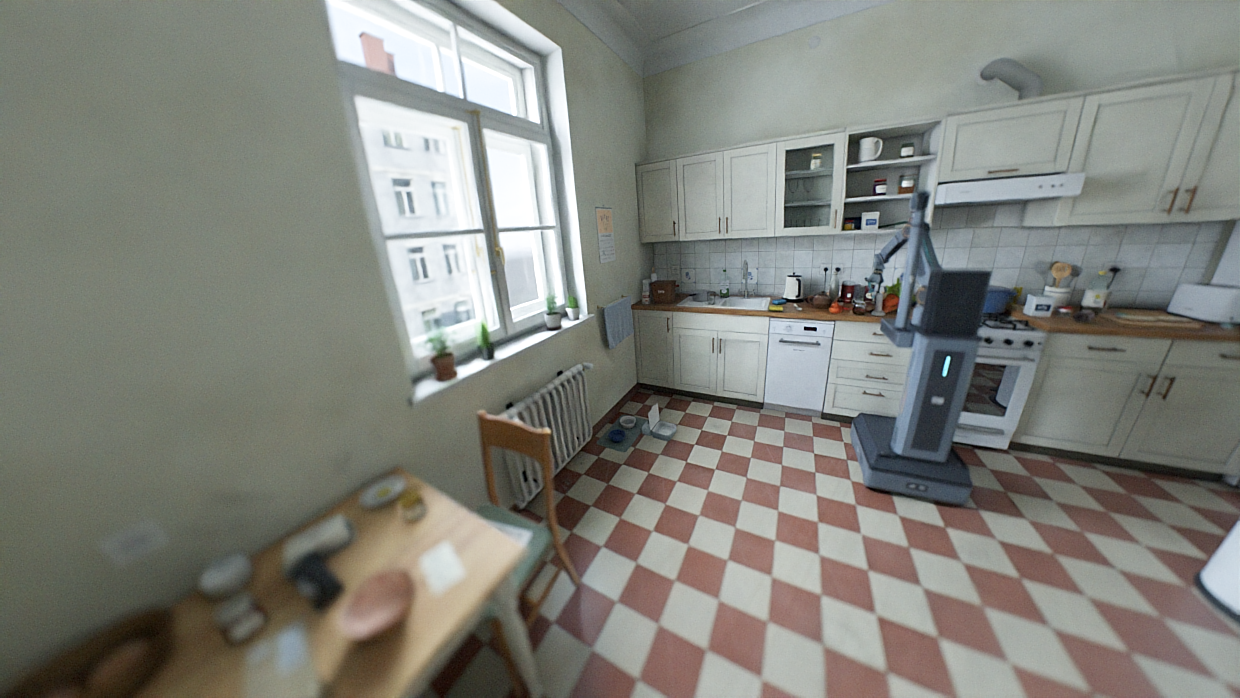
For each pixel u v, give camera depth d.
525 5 1.570
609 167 2.442
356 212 1.020
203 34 0.681
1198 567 1.081
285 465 0.888
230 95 0.734
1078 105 1.447
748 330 2.465
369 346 1.088
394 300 1.261
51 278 0.540
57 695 0.476
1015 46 1.673
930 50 1.866
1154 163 1.371
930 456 1.524
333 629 0.629
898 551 1.353
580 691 1.007
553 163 2.104
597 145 2.274
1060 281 1.739
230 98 0.735
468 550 0.814
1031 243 1.871
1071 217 1.570
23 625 0.517
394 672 0.555
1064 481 1.563
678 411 2.751
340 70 1.044
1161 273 1.608
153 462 0.665
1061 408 1.631
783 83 2.327
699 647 1.105
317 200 0.922
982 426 1.822
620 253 2.692
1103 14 1.473
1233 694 0.767
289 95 0.835
